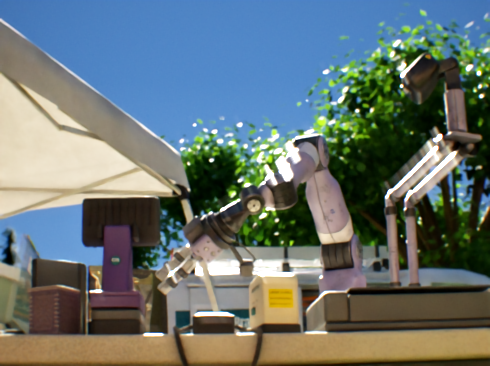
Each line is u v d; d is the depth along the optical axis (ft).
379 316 5.090
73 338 4.829
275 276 5.200
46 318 5.074
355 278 6.370
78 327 5.196
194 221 5.619
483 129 54.681
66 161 17.302
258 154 58.260
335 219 6.326
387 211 6.087
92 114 13.647
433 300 5.137
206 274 16.199
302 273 34.947
